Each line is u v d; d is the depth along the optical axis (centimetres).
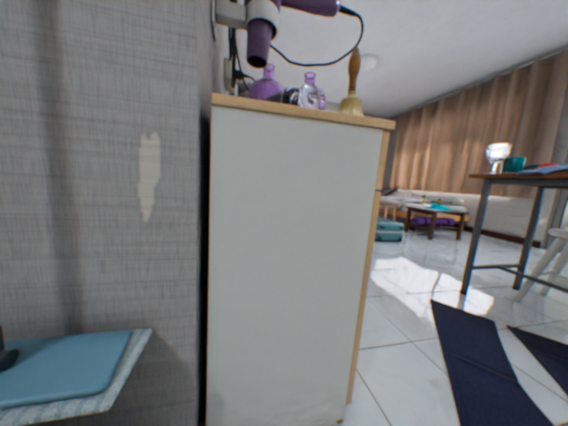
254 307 39.1
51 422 32.3
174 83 28.7
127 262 31.0
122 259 30.8
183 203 31.5
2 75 24.6
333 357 45.4
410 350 73.3
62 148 27.0
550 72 225.3
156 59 27.8
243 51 260.9
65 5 24.9
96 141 27.7
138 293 32.1
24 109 25.6
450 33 208.8
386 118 472.0
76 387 22.6
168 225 31.5
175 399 36.4
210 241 35.3
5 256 27.6
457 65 260.7
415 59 254.2
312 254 40.1
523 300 113.9
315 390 45.8
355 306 44.5
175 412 36.8
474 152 292.7
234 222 35.7
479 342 78.9
